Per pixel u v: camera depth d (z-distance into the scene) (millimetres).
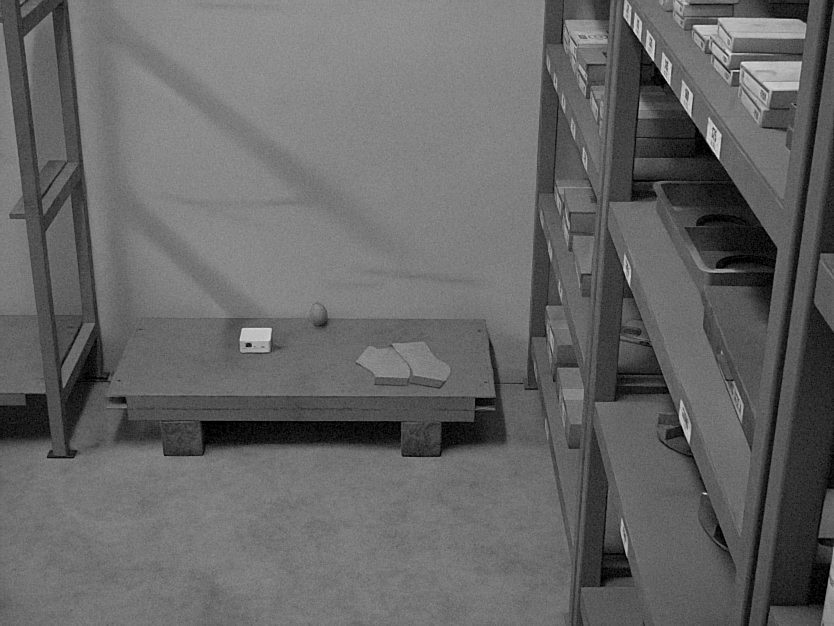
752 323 1524
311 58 3046
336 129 3115
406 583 2564
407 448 2971
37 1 2735
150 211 3194
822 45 1008
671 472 1984
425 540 2693
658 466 1998
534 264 3144
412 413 2940
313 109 3095
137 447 3008
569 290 2576
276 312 3306
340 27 3018
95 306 3229
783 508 1107
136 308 3297
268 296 3288
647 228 1937
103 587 2543
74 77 3010
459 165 3155
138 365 3041
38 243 2752
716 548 1810
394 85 3074
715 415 1442
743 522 1218
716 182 1983
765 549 1144
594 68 2514
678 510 1892
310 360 3072
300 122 3108
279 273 3263
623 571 2391
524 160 3151
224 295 3285
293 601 2510
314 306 3212
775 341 1117
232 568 2602
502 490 2863
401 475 2913
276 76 3063
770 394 1132
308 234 3222
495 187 3178
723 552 1802
